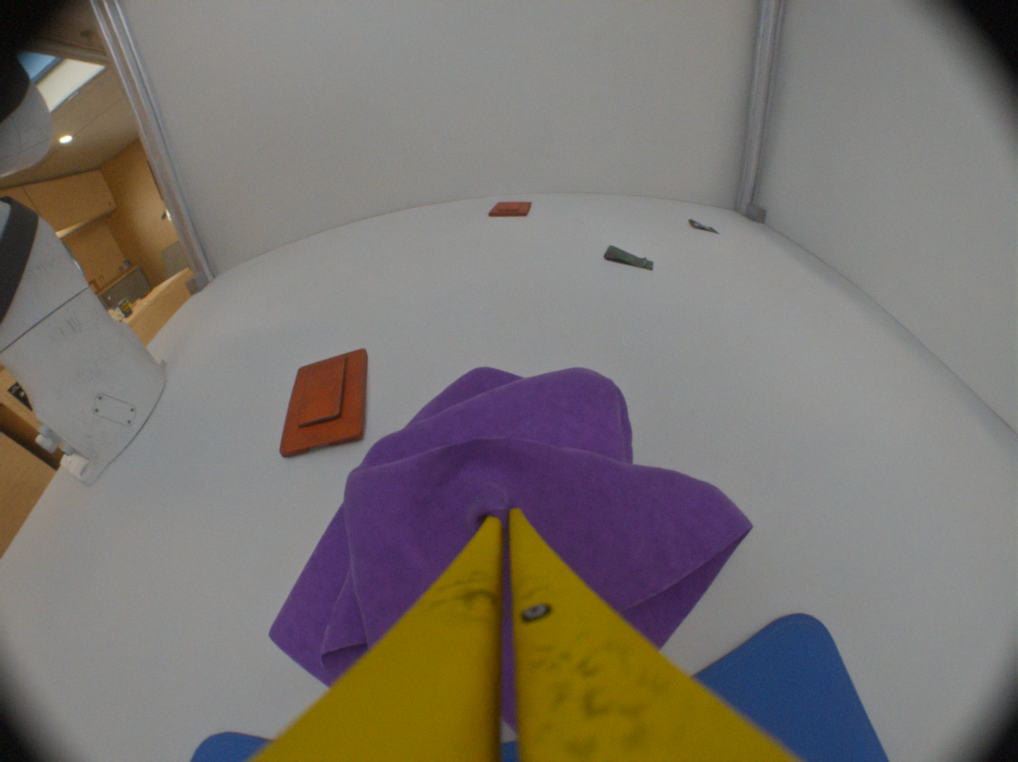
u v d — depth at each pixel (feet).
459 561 0.172
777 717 0.165
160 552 0.330
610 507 0.325
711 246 1.165
